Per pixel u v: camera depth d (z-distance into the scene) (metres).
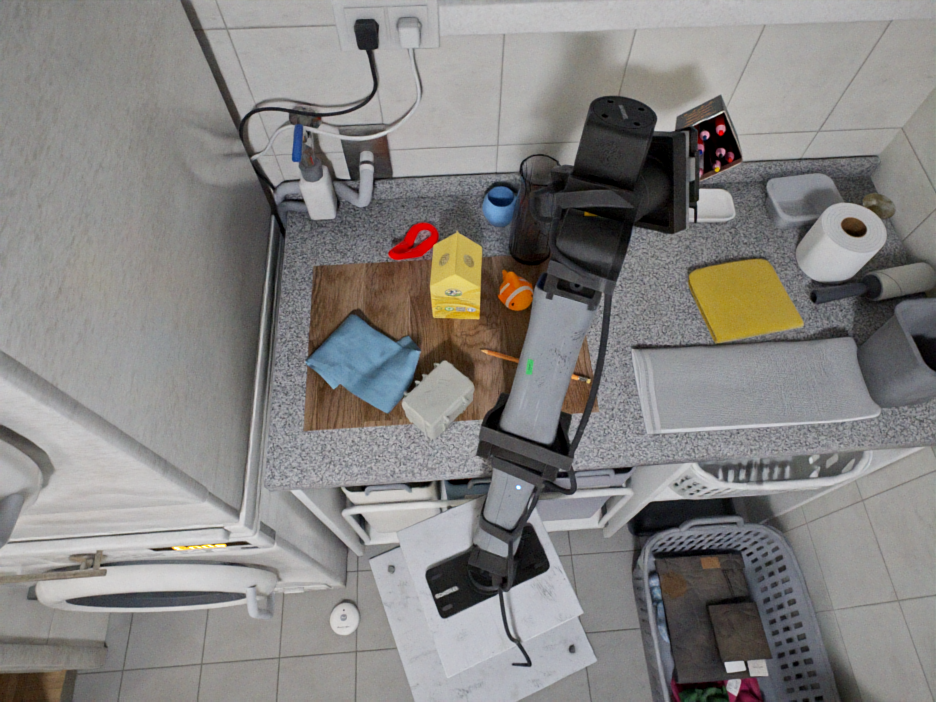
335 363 1.003
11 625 1.306
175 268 0.737
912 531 1.198
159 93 0.721
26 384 0.467
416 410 0.930
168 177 0.732
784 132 1.154
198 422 0.777
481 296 1.097
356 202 1.123
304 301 1.088
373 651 1.638
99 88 0.593
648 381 1.008
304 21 0.888
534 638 1.647
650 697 1.599
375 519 1.514
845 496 1.399
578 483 1.334
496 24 0.662
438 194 1.194
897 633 1.256
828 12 0.679
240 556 1.137
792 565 1.536
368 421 0.987
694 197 0.639
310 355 1.039
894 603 1.260
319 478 0.944
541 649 1.635
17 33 0.480
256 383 1.024
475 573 0.928
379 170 1.136
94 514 0.800
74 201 0.542
